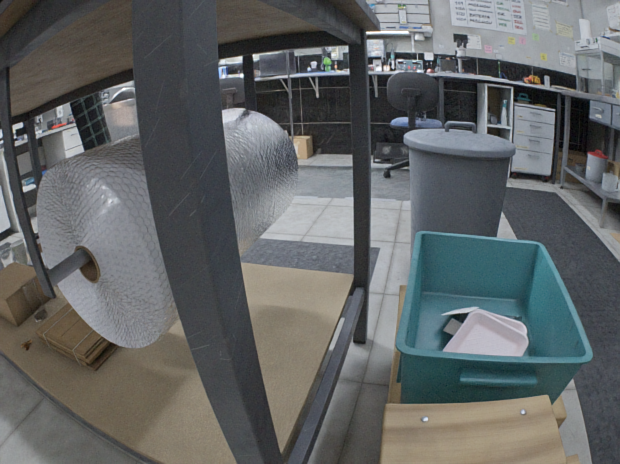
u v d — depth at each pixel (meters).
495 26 2.566
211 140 0.199
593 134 2.509
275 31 0.689
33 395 0.755
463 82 2.927
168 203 0.200
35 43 0.203
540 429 0.274
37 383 0.574
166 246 0.214
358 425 0.765
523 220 1.832
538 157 2.492
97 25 0.333
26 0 0.157
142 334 0.442
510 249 0.698
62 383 0.578
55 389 0.556
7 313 0.730
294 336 0.760
